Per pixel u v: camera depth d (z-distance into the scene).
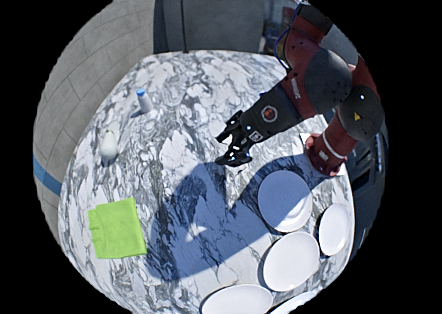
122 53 0.796
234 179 0.421
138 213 0.361
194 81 0.729
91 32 0.357
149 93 0.681
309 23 0.136
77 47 0.317
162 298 0.217
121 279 0.232
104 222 0.325
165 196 0.393
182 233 0.336
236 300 0.216
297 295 0.185
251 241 0.321
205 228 0.344
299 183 0.394
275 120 0.184
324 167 0.412
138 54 1.027
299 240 0.299
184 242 0.323
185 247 0.315
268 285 0.228
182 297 0.227
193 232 0.338
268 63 0.918
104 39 0.529
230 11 1.192
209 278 0.267
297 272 0.242
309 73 0.142
